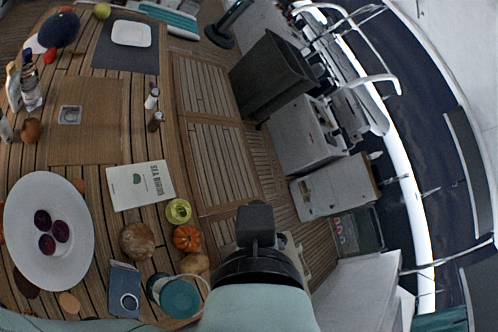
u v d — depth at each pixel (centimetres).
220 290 10.2
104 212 37.8
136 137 51.8
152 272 40.7
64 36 31.7
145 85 59.6
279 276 11.3
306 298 10.3
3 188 14.8
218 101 129.4
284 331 7.4
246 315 8.4
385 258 190.4
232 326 7.6
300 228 211.2
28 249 15.8
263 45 142.1
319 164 225.1
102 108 45.3
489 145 82.1
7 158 17.3
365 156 202.8
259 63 146.7
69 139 35.1
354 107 186.0
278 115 229.1
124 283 22.4
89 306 23.9
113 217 39.2
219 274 11.8
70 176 33.3
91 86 43.4
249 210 16.5
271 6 227.9
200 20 231.4
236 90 167.7
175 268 45.7
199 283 48.4
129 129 50.8
